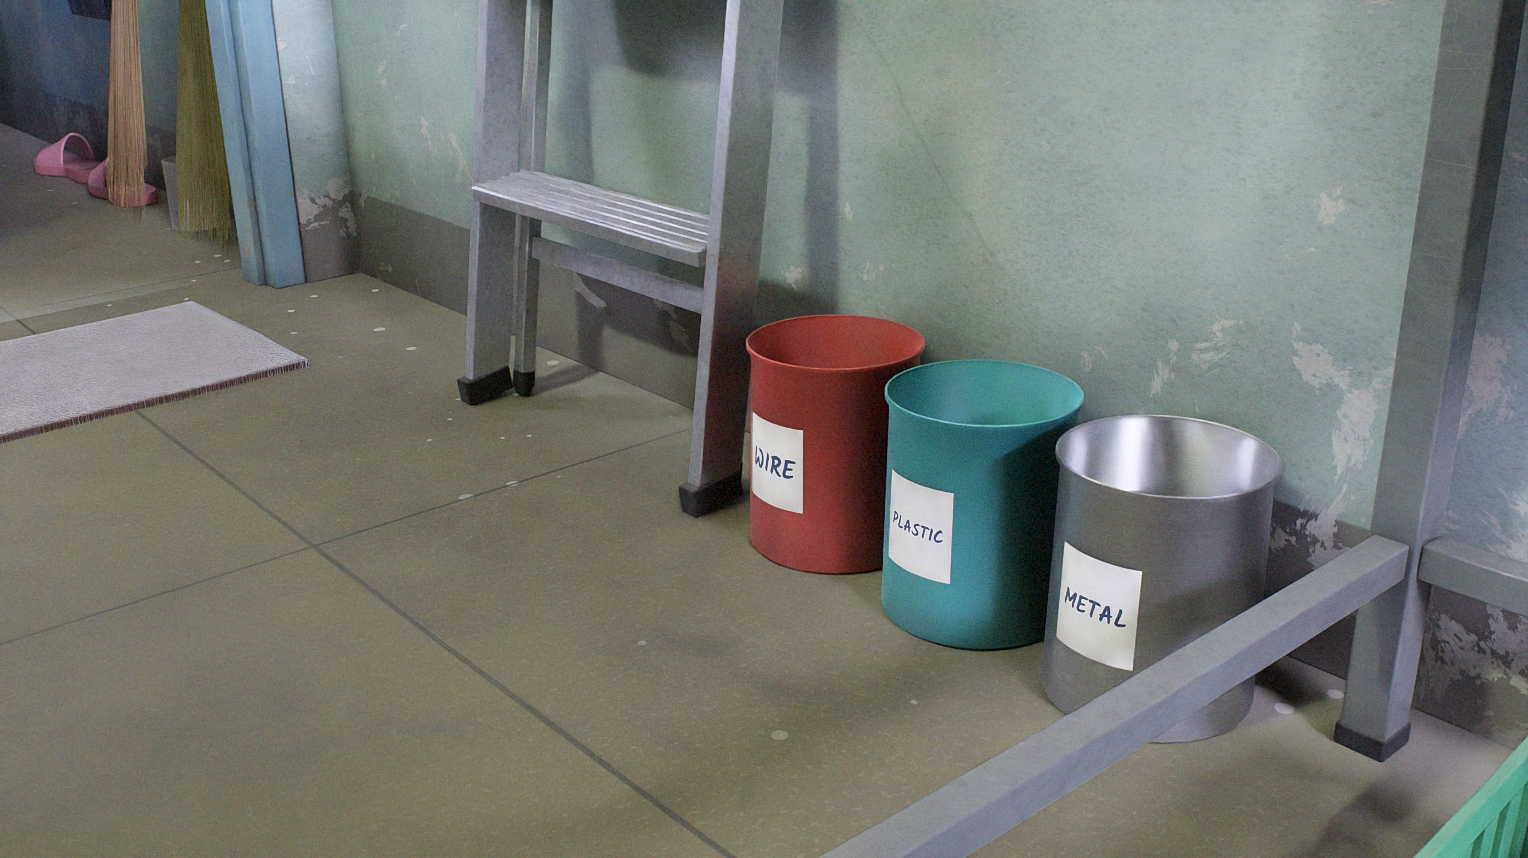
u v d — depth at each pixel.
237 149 2.128
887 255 1.363
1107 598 1.003
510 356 1.860
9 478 1.509
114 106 2.588
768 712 1.073
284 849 0.928
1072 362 1.226
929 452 1.110
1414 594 0.955
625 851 0.923
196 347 1.891
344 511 1.419
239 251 2.401
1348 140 0.990
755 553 1.321
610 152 1.664
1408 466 0.928
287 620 1.214
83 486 1.486
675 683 1.113
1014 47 1.189
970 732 1.044
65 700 1.098
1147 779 0.986
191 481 1.495
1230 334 1.101
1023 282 1.245
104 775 1.006
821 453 1.238
